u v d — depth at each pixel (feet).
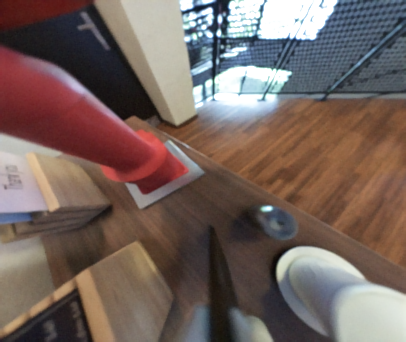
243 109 5.362
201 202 0.665
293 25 3.185
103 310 0.300
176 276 0.512
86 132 0.260
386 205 2.786
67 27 2.240
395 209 2.724
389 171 3.163
